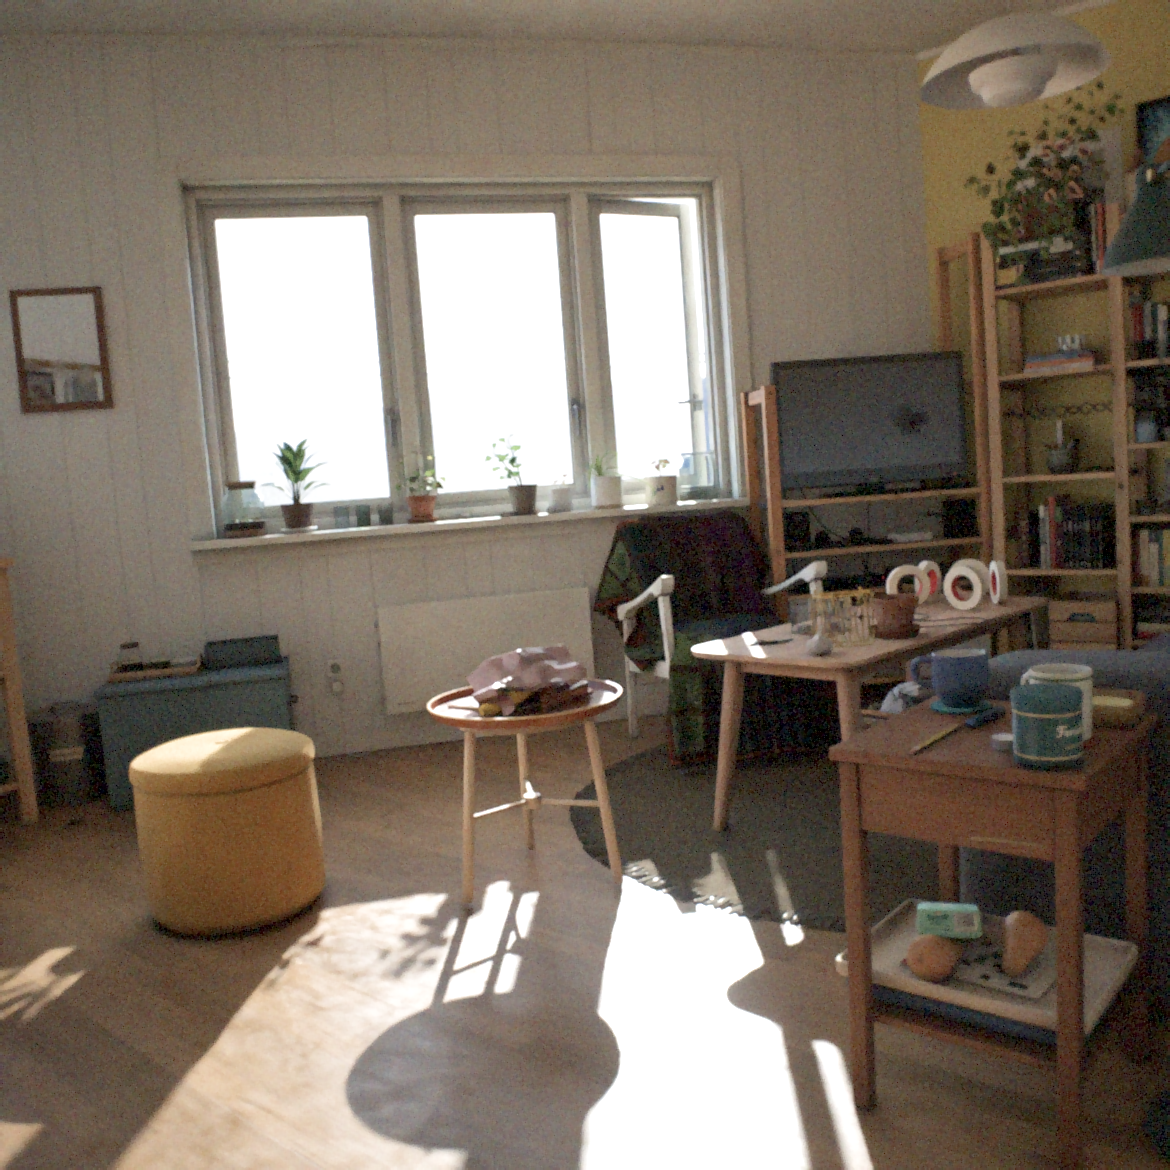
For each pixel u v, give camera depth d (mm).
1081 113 3950
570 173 4011
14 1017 2015
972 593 3292
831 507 4392
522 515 3993
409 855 2809
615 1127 1551
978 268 3989
